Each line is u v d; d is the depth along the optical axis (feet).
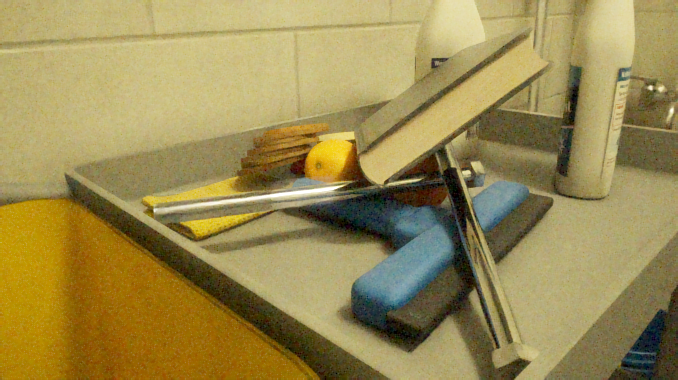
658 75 4.482
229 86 2.099
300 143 1.688
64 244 1.451
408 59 2.871
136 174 1.743
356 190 1.403
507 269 1.265
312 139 1.733
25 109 1.602
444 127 1.257
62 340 1.551
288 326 0.809
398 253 1.147
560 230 1.475
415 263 1.100
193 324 0.977
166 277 1.018
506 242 1.265
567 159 1.689
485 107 1.244
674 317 1.914
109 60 1.744
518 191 1.520
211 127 2.085
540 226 1.505
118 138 1.828
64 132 1.697
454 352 0.967
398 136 1.265
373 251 1.374
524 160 2.144
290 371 0.748
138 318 1.221
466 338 1.006
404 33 2.795
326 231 1.504
